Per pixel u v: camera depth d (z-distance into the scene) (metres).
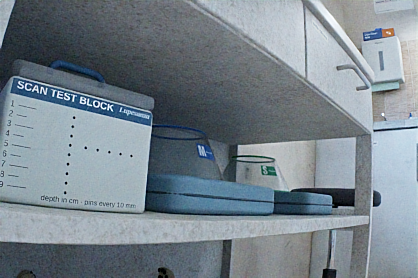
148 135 0.336
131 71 0.503
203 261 0.965
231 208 0.480
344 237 1.481
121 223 0.242
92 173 0.290
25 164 0.247
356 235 0.782
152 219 0.269
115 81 0.551
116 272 0.733
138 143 0.327
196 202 0.424
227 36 0.378
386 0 2.090
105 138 0.302
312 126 0.771
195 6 0.320
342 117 0.674
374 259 1.365
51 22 0.350
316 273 1.531
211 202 0.447
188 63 0.463
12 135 0.241
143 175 0.328
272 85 0.527
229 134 0.927
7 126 0.238
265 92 0.563
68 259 0.644
